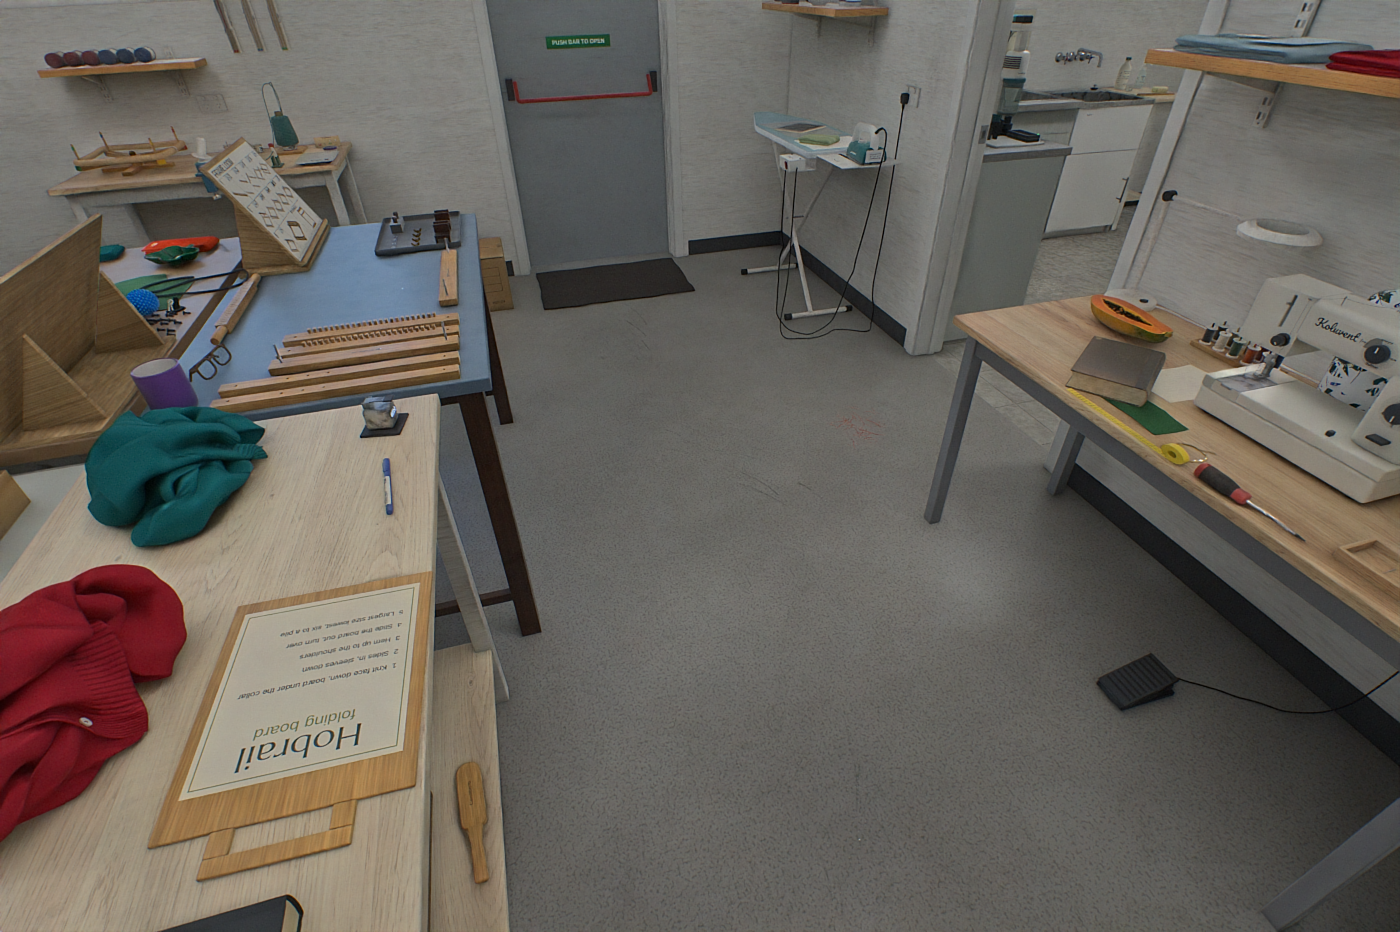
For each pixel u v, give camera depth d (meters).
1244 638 1.906
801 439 2.745
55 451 1.258
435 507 1.040
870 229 3.490
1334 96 1.473
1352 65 1.223
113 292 1.467
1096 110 4.210
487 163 3.851
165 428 0.994
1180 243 1.889
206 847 0.620
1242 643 1.892
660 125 4.103
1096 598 2.037
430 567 0.921
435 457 1.132
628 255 4.540
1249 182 1.681
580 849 1.473
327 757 0.692
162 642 0.773
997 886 1.401
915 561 2.175
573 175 4.124
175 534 0.952
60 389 1.243
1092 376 1.535
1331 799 1.531
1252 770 1.591
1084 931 1.331
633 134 4.088
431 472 1.096
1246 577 1.883
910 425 2.818
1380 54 1.203
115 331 1.512
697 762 1.634
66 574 0.917
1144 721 1.702
